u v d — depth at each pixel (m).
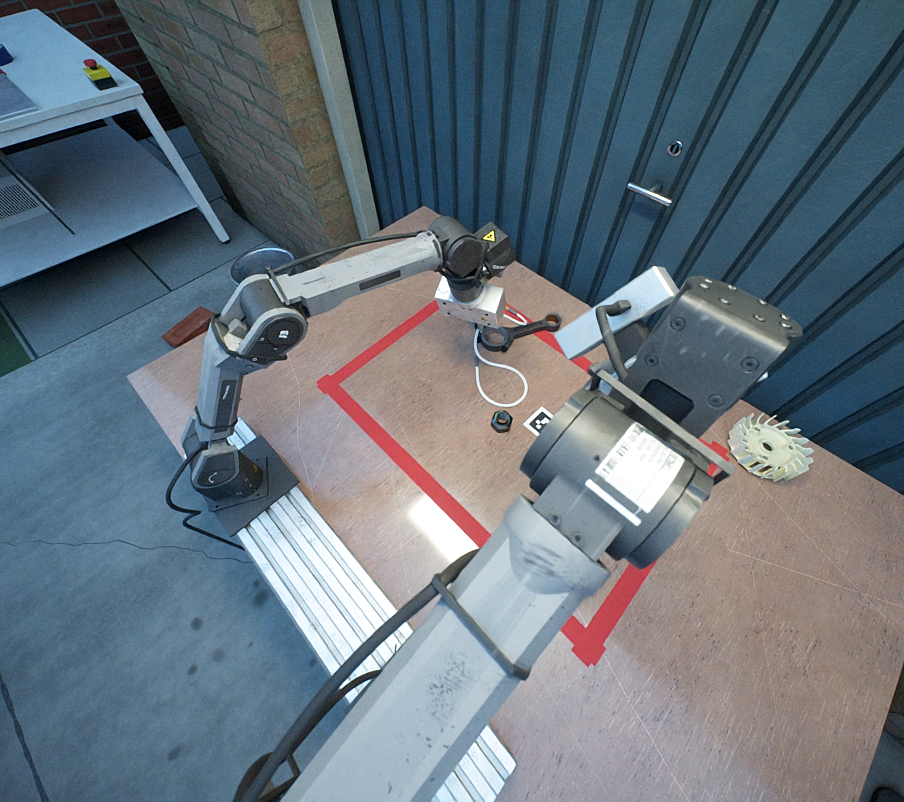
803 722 0.581
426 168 1.322
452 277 0.619
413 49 1.065
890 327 0.724
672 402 0.206
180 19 1.391
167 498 0.603
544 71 0.874
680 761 0.558
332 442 0.824
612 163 0.881
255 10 1.091
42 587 1.325
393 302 1.040
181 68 1.636
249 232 2.330
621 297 0.281
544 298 1.044
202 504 1.462
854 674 0.611
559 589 0.170
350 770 0.174
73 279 2.116
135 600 1.298
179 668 1.199
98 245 1.908
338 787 0.174
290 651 1.216
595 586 0.173
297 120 1.319
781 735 0.573
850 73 0.577
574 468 0.175
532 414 0.856
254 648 1.222
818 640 0.633
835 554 0.700
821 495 0.756
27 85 1.637
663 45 0.697
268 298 0.478
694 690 0.599
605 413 0.184
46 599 1.306
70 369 1.800
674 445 0.201
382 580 0.682
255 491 0.716
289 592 0.638
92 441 1.606
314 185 1.492
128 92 1.646
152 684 1.181
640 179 0.867
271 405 0.873
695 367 0.187
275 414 0.861
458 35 0.950
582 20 0.758
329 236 1.674
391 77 1.180
